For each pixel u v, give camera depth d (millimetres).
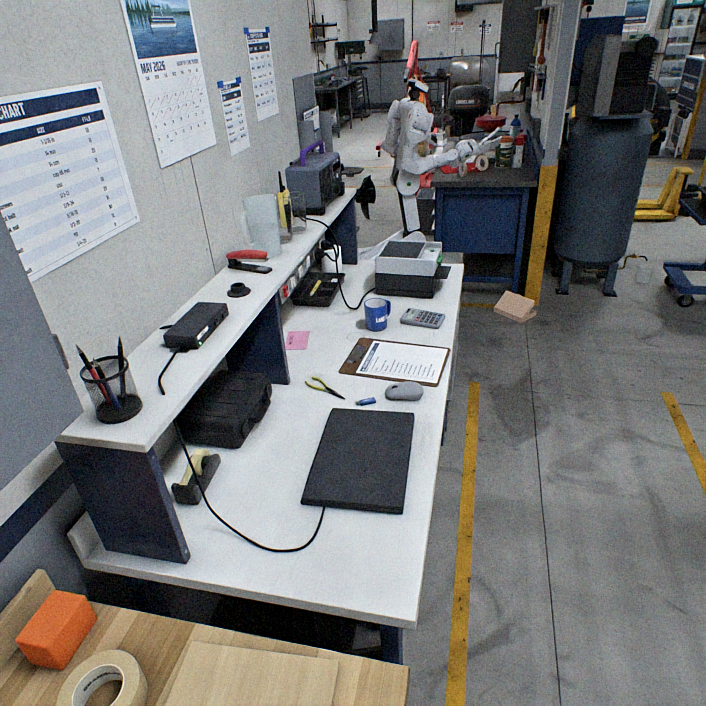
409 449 1321
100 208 1131
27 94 933
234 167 1726
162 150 1330
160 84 1303
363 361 1700
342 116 11537
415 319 1888
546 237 3593
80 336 1104
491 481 2434
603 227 3644
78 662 929
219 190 1639
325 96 11561
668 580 1960
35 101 950
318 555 1087
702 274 4151
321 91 9083
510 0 4160
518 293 4069
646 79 3130
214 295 1400
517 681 1695
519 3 4157
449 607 1924
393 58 13033
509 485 2407
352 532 1131
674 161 7203
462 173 3649
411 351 1734
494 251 3851
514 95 13008
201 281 1572
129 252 1239
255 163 1881
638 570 2002
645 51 2996
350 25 12868
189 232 1488
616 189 3501
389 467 1255
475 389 3047
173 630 968
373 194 4018
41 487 1031
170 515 1013
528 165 3806
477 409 2889
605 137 3361
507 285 4203
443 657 1774
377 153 8907
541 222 3548
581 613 1873
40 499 1030
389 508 1158
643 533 2142
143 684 865
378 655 1793
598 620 1848
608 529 2169
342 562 1069
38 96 956
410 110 3190
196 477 1107
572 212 3714
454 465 2537
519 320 3678
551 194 3440
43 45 962
